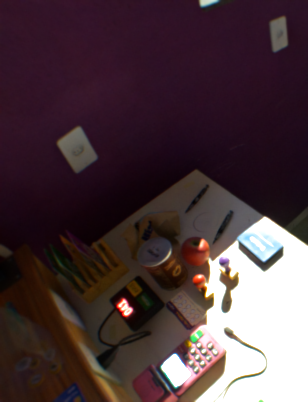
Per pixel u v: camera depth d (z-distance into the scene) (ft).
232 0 2.786
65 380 1.594
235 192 4.540
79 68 2.212
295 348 2.104
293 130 4.792
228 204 2.925
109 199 3.121
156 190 3.506
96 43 2.205
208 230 2.765
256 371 2.041
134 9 2.268
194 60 2.985
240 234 2.707
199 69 3.088
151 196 3.498
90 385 1.576
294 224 6.457
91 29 2.141
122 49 2.382
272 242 2.565
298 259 2.506
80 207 2.910
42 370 1.634
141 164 3.192
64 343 1.728
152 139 3.134
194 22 2.723
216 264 2.549
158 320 2.310
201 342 2.098
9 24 1.936
